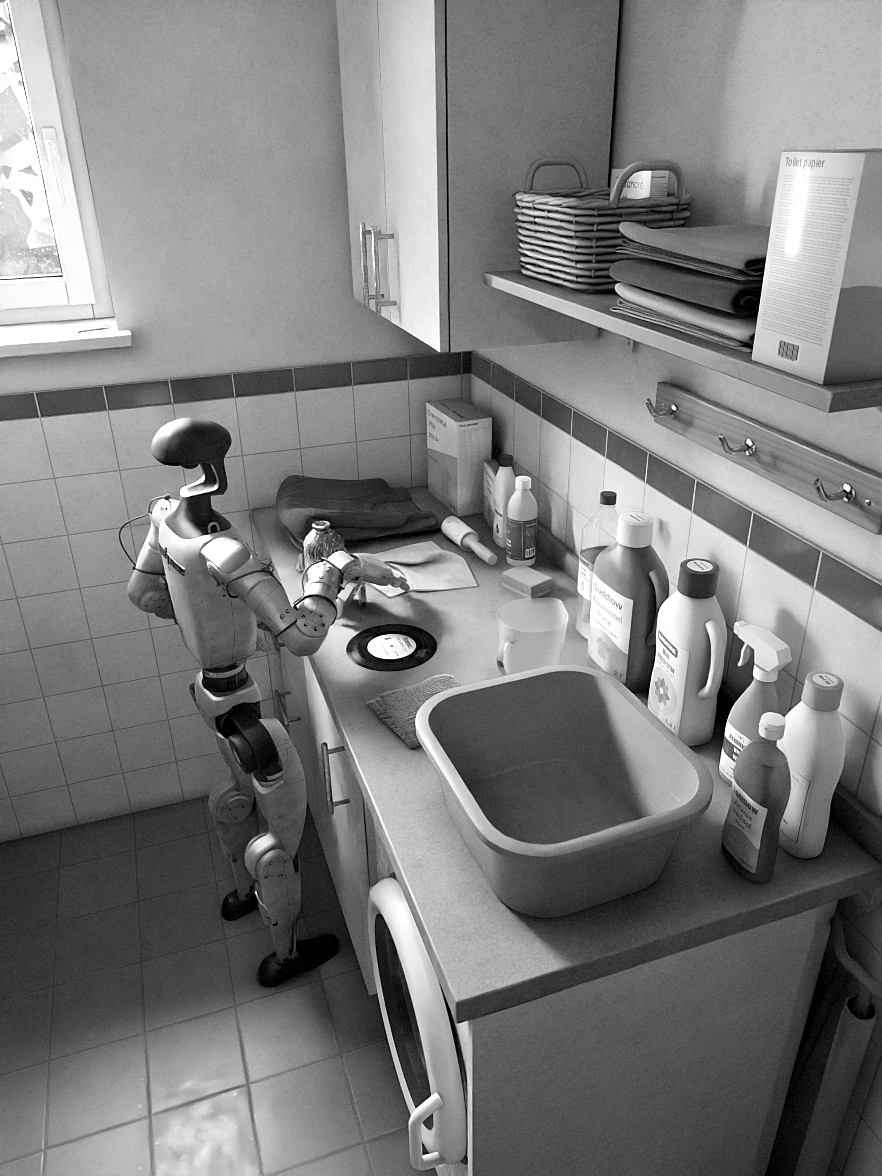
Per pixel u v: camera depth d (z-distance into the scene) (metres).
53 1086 1.855
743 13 1.184
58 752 2.438
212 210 1.989
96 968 2.117
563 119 1.484
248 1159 1.716
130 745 2.503
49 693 2.354
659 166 1.212
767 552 1.311
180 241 1.994
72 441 2.096
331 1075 1.867
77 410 2.070
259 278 2.084
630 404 1.625
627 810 1.264
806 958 1.271
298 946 2.093
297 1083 1.852
